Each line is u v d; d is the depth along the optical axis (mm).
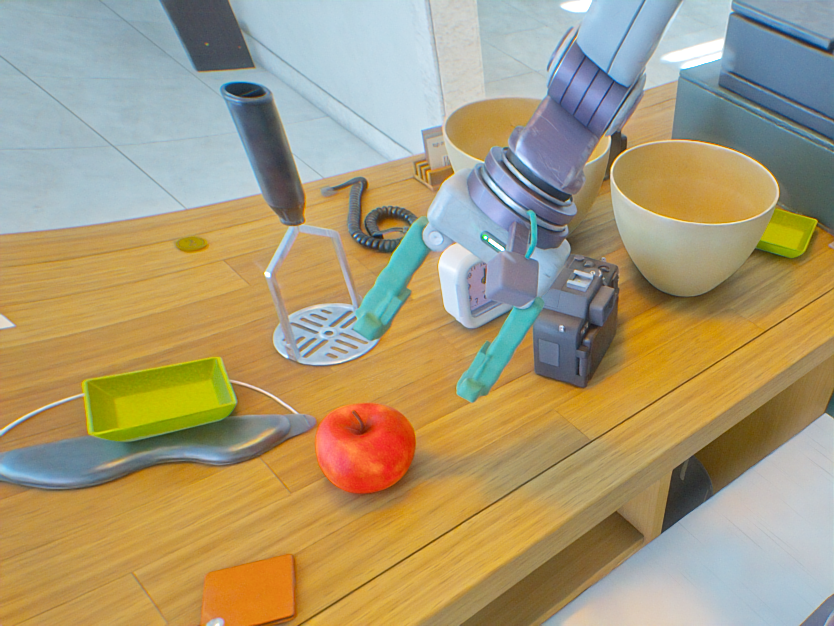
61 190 2371
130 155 2563
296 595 509
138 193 2423
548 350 662
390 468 549
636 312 780
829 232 939
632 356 728
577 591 833
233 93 547
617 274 711
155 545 527
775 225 931
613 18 364
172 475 569
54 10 3125
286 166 571
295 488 571
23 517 536
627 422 661
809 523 730
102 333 668
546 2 4227
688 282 762
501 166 432
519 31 3877
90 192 2387
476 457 612
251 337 685
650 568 672
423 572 530
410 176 924
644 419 666
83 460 558
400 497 575
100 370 637
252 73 3118
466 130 823
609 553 866
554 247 465
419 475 592
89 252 742
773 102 917
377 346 696
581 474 611
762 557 695
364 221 842
